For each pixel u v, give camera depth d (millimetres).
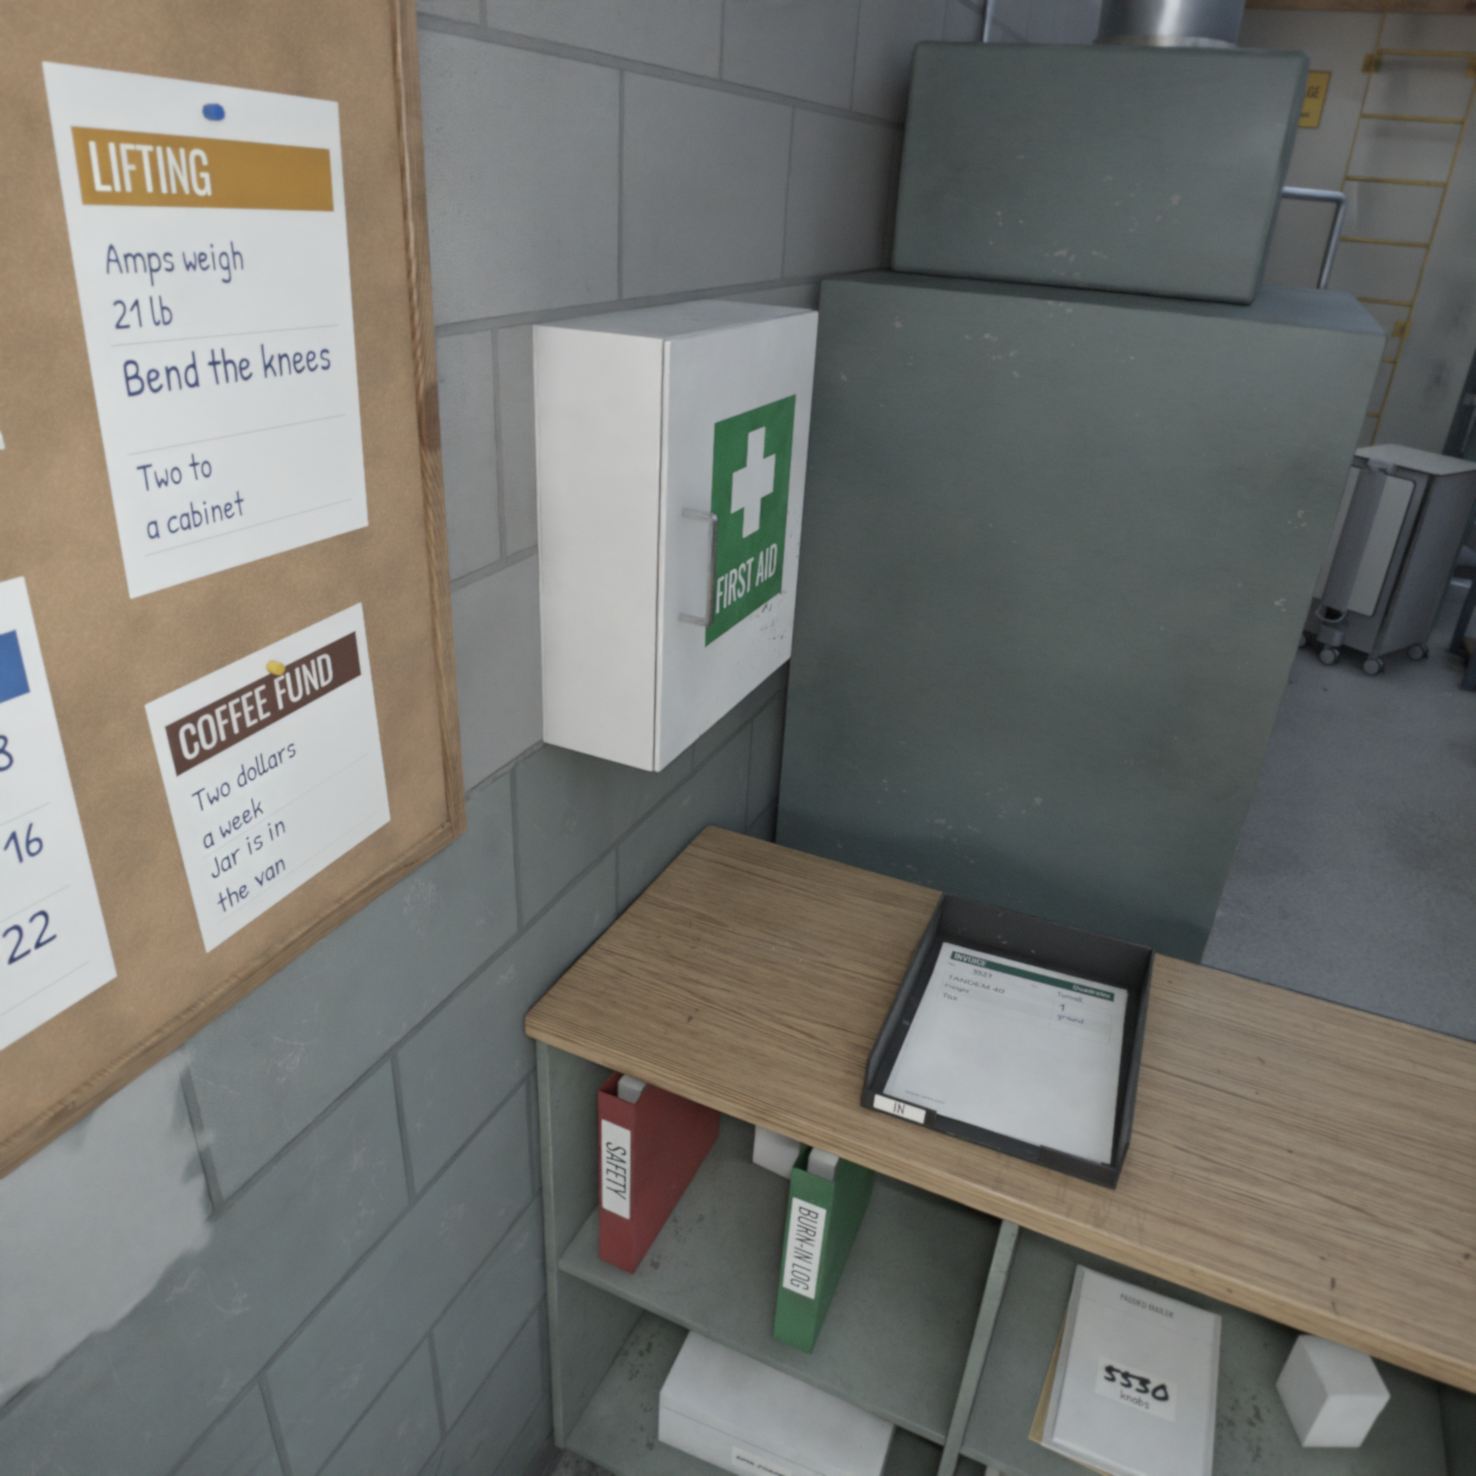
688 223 1135
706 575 1062
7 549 555
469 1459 1360
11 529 554
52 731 602
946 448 1464
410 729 896
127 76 550
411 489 828
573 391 943
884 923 1377
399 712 878
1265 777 3792
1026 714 1566
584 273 987
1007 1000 1247
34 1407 711
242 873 760
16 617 567
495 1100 1204
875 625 1610
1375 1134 1095
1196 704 1458
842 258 1555
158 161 577
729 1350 1602
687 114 1081
